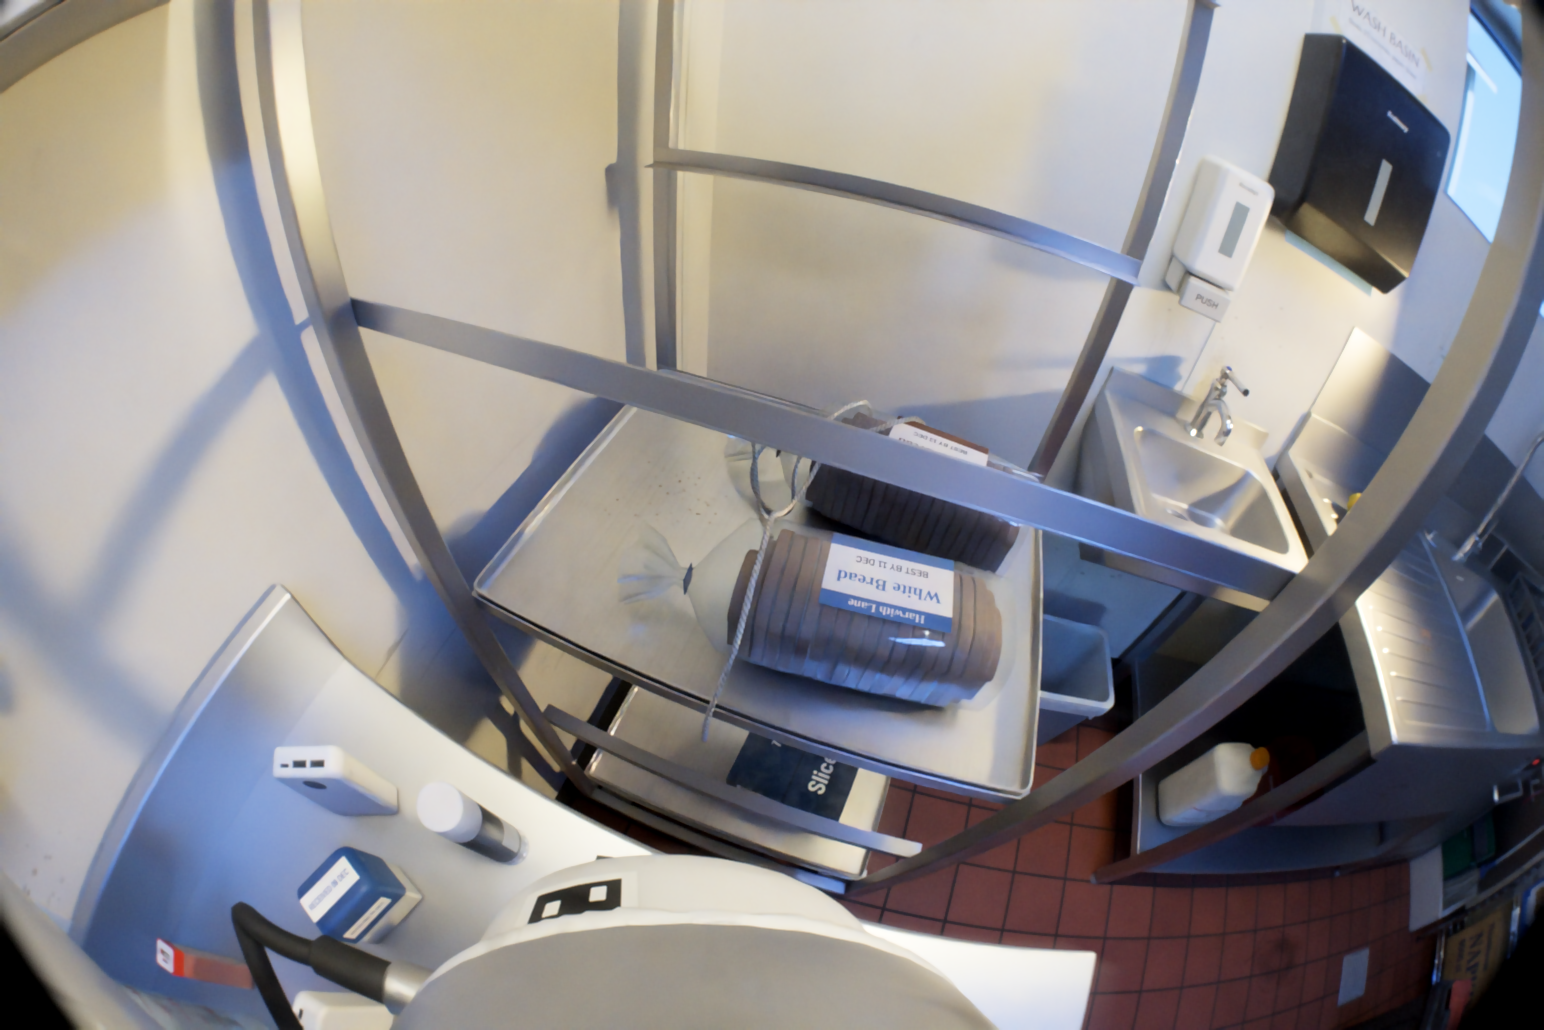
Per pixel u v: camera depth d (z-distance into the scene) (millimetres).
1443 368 89
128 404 171
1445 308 437
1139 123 607
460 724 618
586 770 956
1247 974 597
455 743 349
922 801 1123
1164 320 778
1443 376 89
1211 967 660
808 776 904
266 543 308
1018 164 730
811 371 1113
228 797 234
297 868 232
